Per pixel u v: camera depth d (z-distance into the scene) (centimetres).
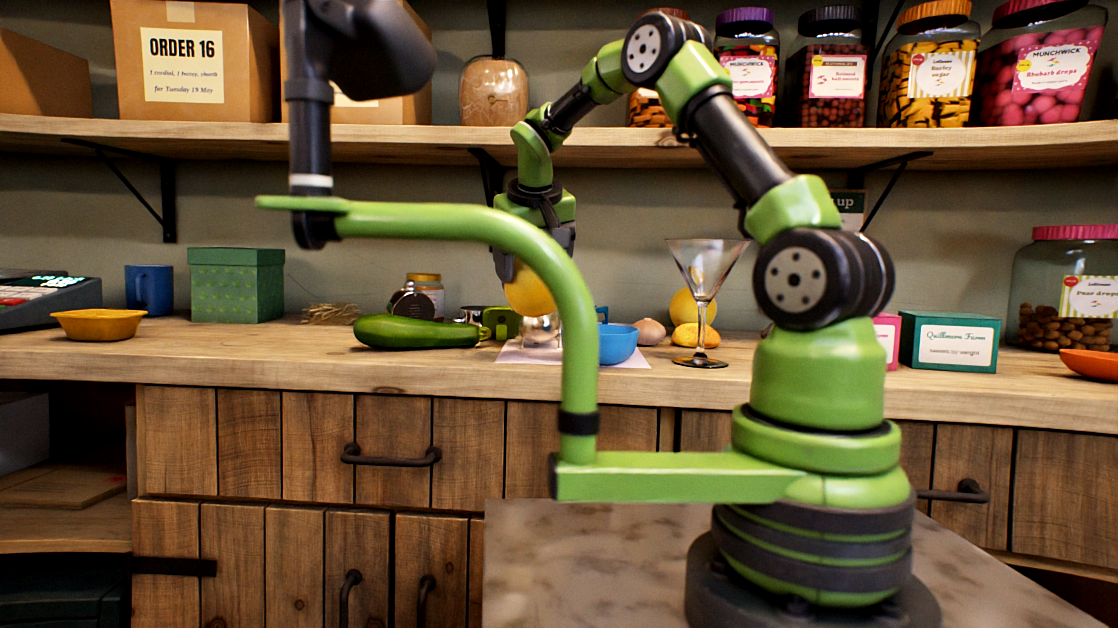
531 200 77.2
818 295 45.2
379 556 86.8
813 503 44.2
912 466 79.5
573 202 80.5
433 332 93.7
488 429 83.9
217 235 135.8
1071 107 100.7
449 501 85.3
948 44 101.0
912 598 48.0
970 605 56.3
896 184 122.6
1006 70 101.3
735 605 46.0
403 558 86.5
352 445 85.3
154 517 89.3
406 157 118.9
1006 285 122.6
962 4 101.4
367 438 85.6
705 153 56.0
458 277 132.0
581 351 43.9
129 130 105.3
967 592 58.3
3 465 118.1
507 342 103.0
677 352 98.2
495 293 131.6
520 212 77.7
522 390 82.0
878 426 47.9
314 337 103.9
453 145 102.0
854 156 104.6
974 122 106.8
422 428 84.8
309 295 135.3
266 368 84.8
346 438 85.7
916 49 101.6
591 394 44.5
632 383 80.6
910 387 77.8
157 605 90.5
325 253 134.1
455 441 84.5
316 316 119.3
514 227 43.7
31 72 117.7
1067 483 77.9
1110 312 105.7
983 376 86.0
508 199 79.4
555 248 43.9
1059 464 77.8
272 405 86.3
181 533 89.2
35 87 118.3
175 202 136.0
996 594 58.5
